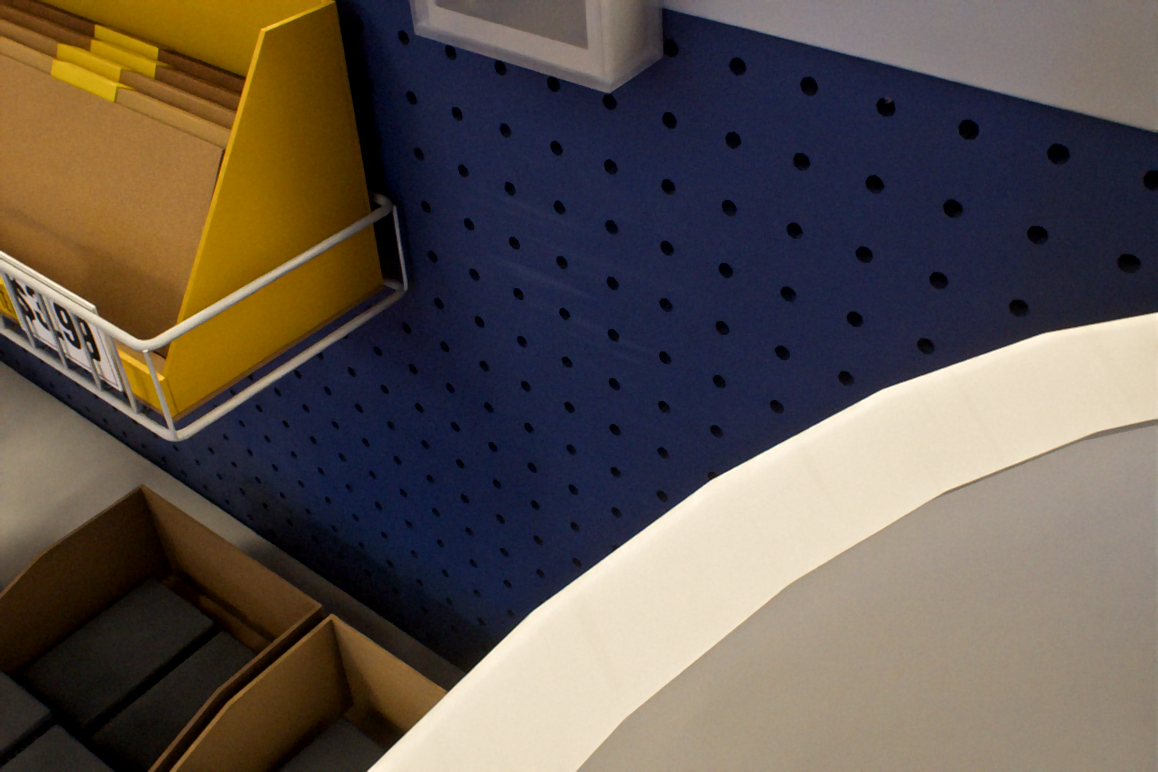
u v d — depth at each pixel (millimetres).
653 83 387
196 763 608
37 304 485
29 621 713
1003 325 350
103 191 512
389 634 753
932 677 216
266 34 429
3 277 494
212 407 765
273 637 737
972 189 333
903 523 160
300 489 744
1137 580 215
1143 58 282
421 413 597
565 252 460
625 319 458
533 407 530
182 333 439
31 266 545
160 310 494
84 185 520
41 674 703
